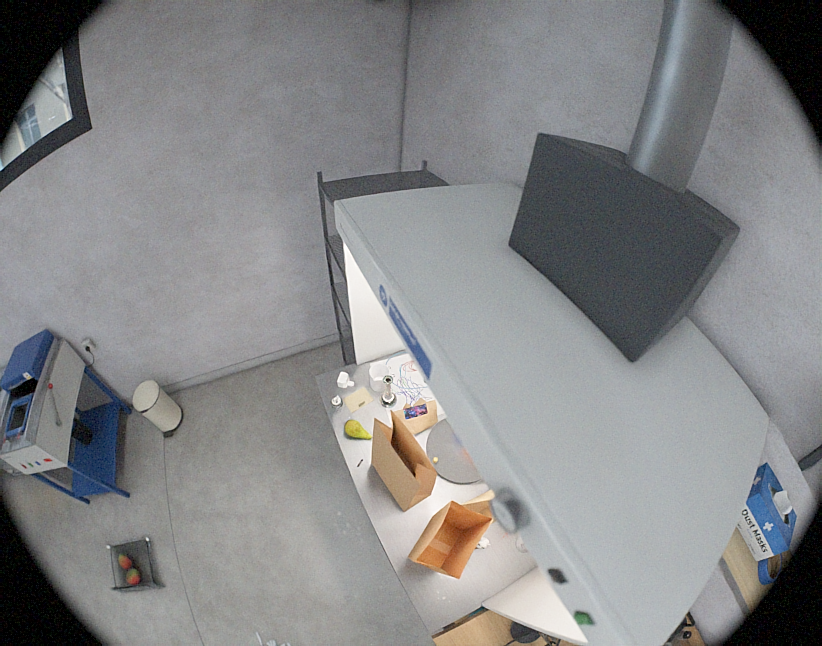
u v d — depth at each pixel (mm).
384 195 715
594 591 178
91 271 1021
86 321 1147
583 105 550
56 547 665
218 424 1780
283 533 1361
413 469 880
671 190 307
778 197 220
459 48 821
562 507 246
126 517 1131
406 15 950
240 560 1190
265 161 1239
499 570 671
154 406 1463
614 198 332
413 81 1169
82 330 1155
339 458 1740
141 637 572
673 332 442
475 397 340
